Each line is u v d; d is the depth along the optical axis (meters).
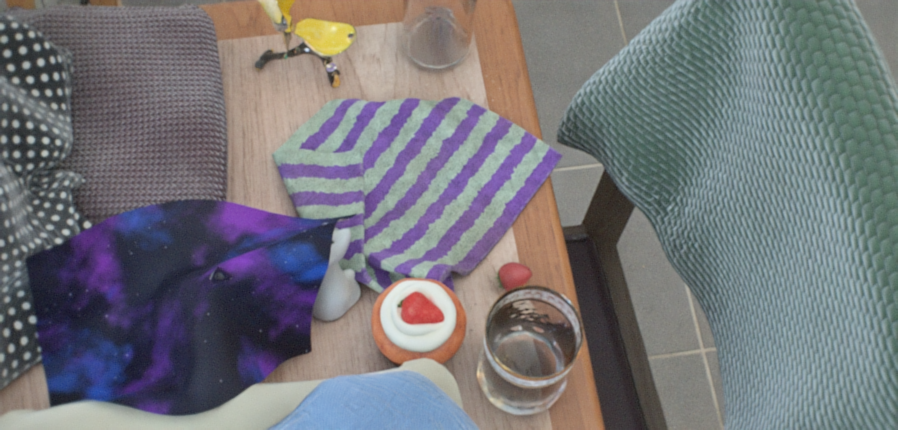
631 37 2.177
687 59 1.196
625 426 1.407
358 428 0.977
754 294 1.194
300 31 1.229
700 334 1.971
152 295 1.146
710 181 1.236
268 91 1.259
